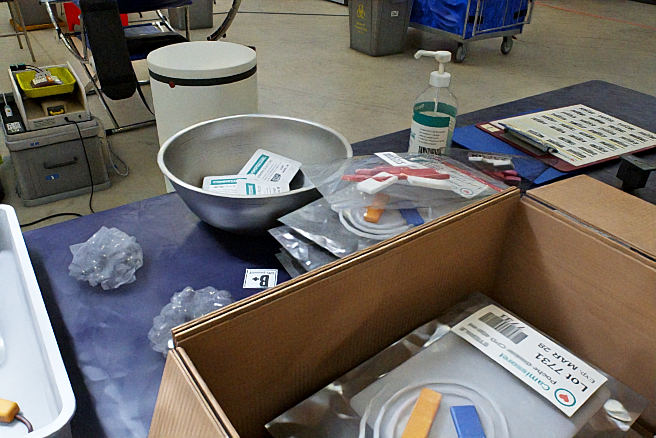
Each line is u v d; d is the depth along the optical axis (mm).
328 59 4137
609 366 451
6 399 451
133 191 2248
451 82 3719
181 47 1662
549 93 1243
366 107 3222
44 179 2096
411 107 3247
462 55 4150
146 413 449
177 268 624
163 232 688
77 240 666
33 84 2088
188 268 624
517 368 393
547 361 400
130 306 564
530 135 935
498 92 3562
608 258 423
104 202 2162
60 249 649
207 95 1540
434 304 477
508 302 529
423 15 4232
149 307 564
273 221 622
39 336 476
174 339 315
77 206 2129
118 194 2222
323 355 407
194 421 278
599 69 4171
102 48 2056
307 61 4070
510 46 4455
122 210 733
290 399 408
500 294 535
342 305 391
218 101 1562
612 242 418
